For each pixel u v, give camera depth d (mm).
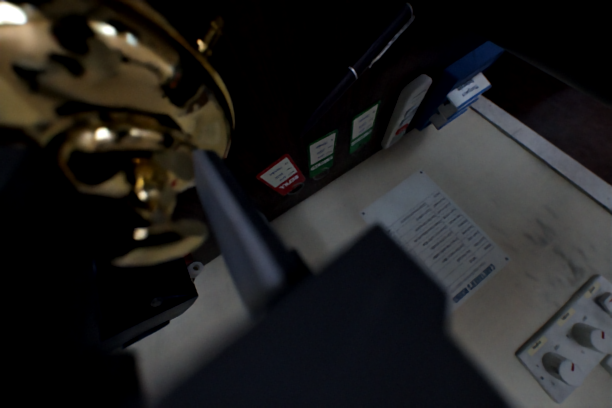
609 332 246
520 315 274
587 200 321
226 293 336
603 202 311
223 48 80
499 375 252
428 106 283
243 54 87
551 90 597
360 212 361
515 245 310
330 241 350
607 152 500
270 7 77
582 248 295
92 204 104
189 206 164
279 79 111
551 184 339
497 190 347
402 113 237
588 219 310
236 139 132
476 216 335
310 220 368
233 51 83
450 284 300
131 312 104
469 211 340
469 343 270
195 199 161
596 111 551
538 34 96
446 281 302
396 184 375
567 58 93
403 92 210
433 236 330
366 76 156
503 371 253
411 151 398
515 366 253
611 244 292
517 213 328
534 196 335
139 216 135
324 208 374
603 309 256
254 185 203
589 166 492
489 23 113
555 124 550
